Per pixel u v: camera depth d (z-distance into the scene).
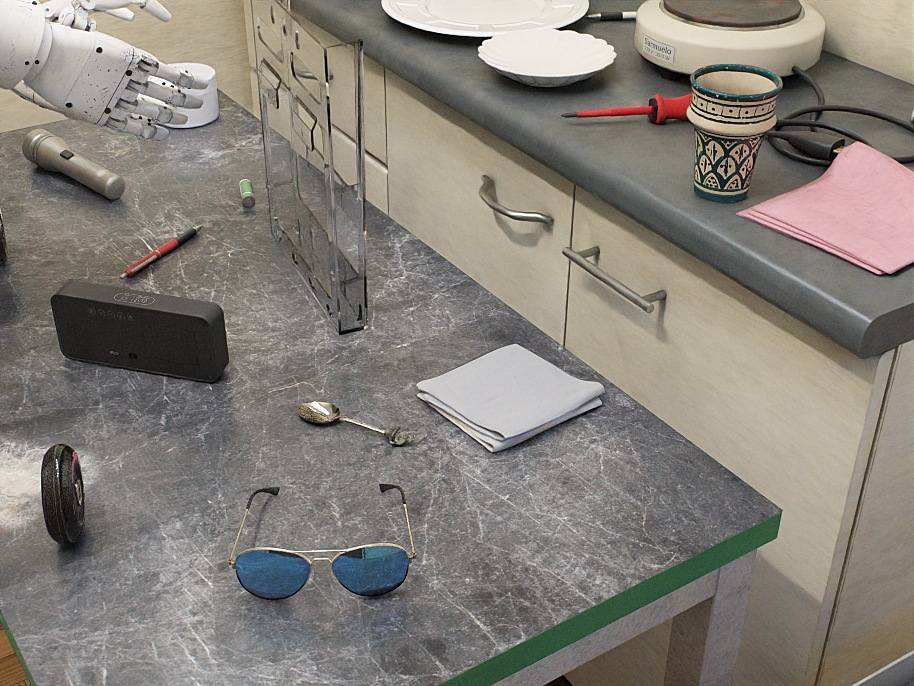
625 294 1.217
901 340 1.002
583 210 1.299
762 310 1.103
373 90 1.639
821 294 1.002
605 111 1.280
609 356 1.336
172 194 1.494
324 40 1.725
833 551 1.116
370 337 1.222
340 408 1.120
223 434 1.086
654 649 1.433
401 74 1.497
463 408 1.096
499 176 1.426
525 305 1.459
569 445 1.075
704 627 1.053
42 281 1.313
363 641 0.879
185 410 1.116
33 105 1.905
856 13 1.431
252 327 1.237
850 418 1.048
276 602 0.912
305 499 1.011
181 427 1.094
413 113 1.562
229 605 0.909
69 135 1.643
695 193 1.152
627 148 1.239
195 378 1.154
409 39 1.516
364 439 1.080
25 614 0.901
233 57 2.047
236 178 1.534
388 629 0.889
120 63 1.068
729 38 1.334
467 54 1.472
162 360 1.153
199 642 0.878
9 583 0.928
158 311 1.121
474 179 1.477
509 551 0.959
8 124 1.898
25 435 1.083
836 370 1.046
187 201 1.478
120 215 1.445
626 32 1.542
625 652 1.493
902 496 1.132
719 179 1.121
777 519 1.004
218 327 1.130
